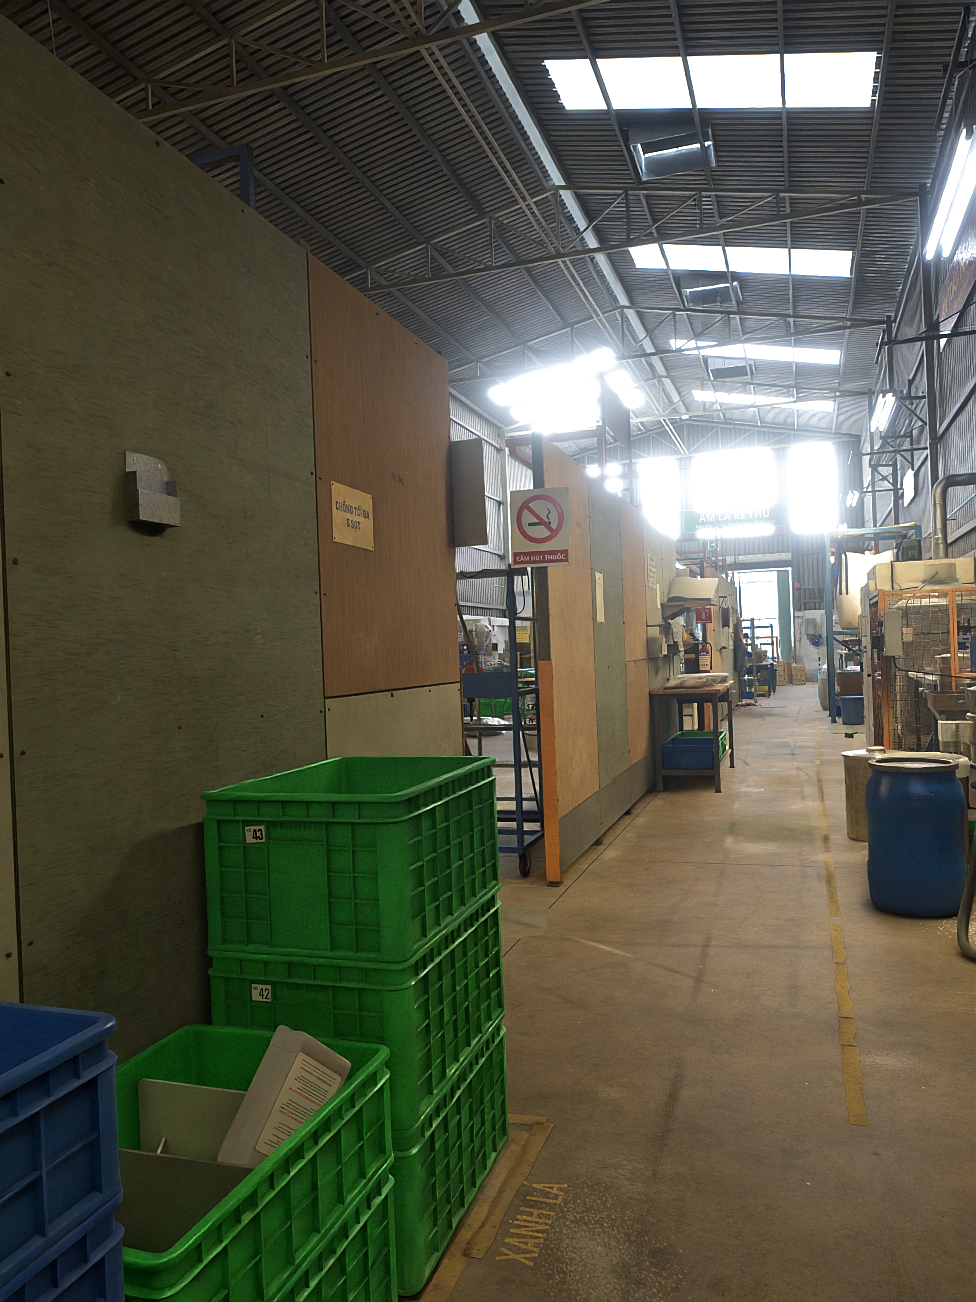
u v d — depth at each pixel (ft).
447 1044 6.225
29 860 4.918
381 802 5.532
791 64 31.678
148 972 5.764
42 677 5.048
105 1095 3.178
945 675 17.851
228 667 6.685
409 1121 5.552
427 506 10.378
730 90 33.772
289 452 7.596
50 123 5.240
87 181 5.504
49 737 5.080
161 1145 5.153
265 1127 4.420
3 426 4.858
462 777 6.654
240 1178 4.284
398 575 9.564
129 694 5.695
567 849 15.770
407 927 5.585
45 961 4.995
